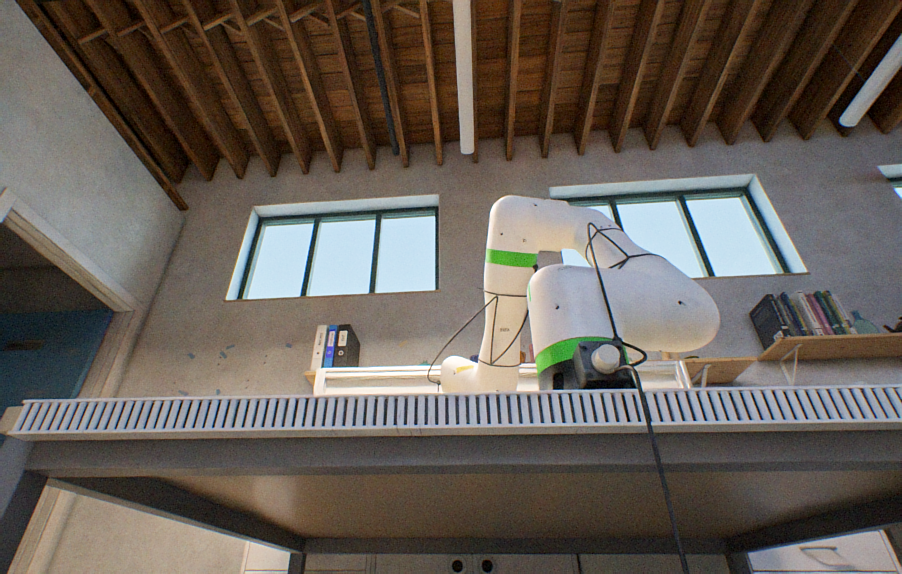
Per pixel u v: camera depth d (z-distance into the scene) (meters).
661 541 1.572
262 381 2.858
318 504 1.078
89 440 0.616
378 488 0.921
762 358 2.601
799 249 3.012
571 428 0.553
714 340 2.727
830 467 0.567
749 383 2.570
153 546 2.402
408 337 2.930
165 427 0.581
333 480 0.863
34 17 2.519
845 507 1.070
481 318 2.955
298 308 3.130
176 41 3.077
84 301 3.340
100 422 0.587
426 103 3.618
